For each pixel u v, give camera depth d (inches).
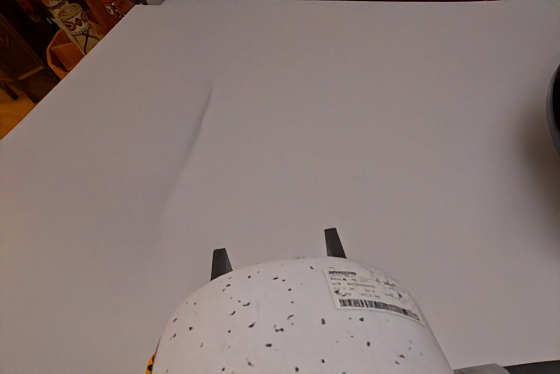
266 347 2.99
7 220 17.70
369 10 21.51
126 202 16.89
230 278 3.85
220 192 16.18
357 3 22.14
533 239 12.45
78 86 22.96
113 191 17.43
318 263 3.80
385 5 21.48
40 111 22.24
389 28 20.23
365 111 17.18
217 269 4.79
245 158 17.01
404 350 3.04
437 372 3.01
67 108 21.88
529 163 14.05
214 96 19.92
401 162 15.20
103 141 19.59
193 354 3.24
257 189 15.88
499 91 16.28
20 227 17.29
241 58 21.34
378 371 2.79
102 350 13.20
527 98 15.77
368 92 17.82
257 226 14.83
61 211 17.35
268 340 3.04
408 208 13.98
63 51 58.38
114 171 18.17
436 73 17.64
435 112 16.33
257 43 21.86
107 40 25.44
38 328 14.18
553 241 12.30
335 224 14.19
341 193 14.93
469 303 11.73
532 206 13.09
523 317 11.22
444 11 20.11
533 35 17.74
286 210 14.99
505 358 10.73
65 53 58.67
